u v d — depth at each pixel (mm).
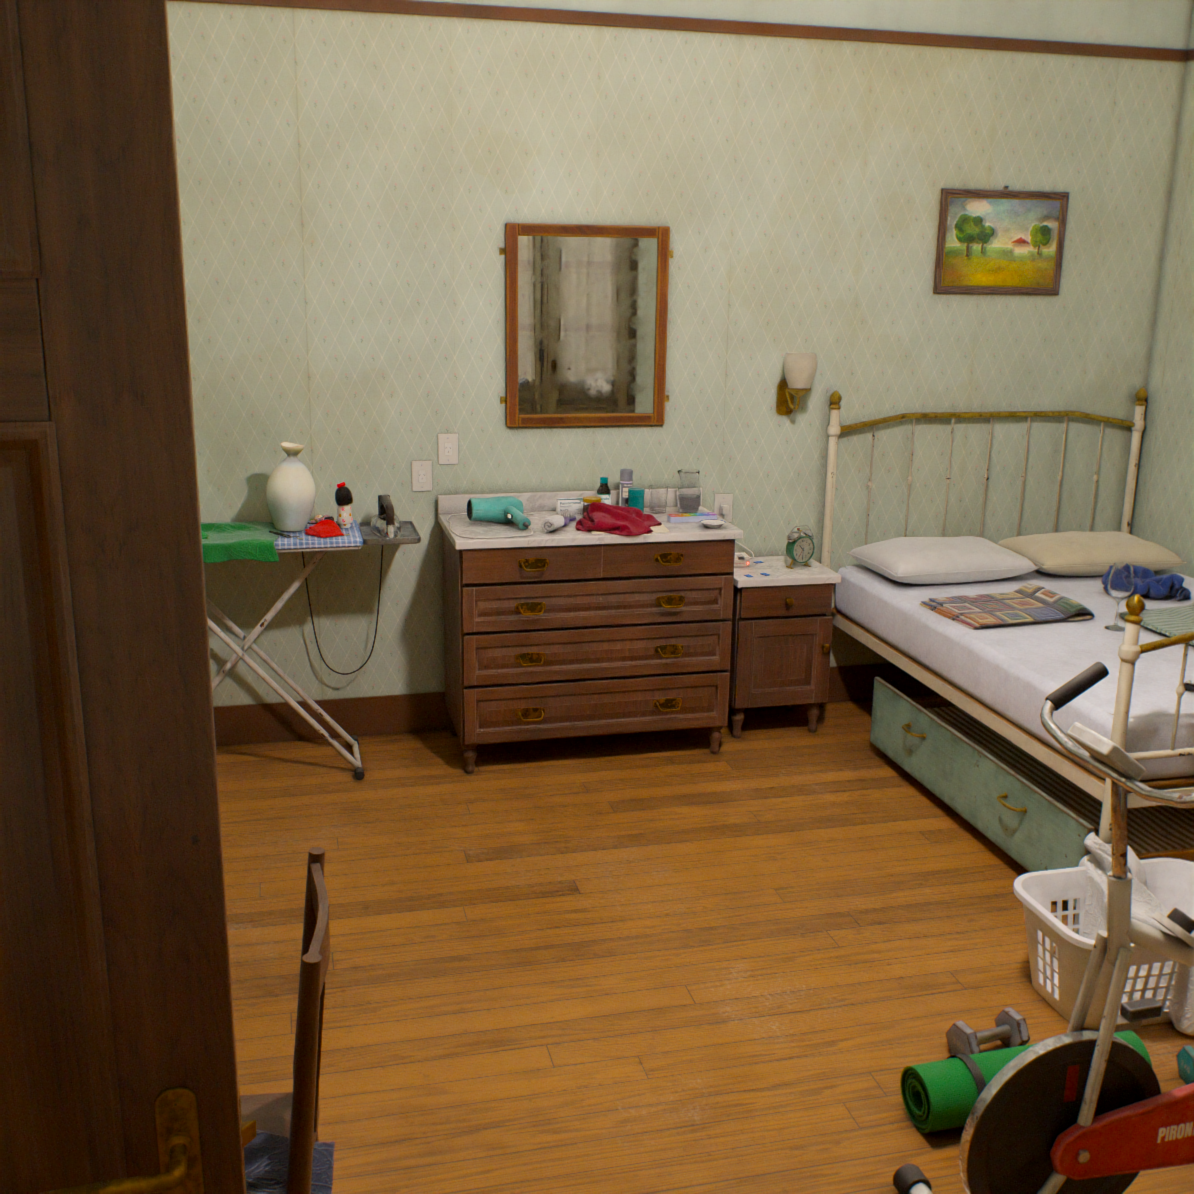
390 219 4556
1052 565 4993
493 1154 2692
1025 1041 3041
